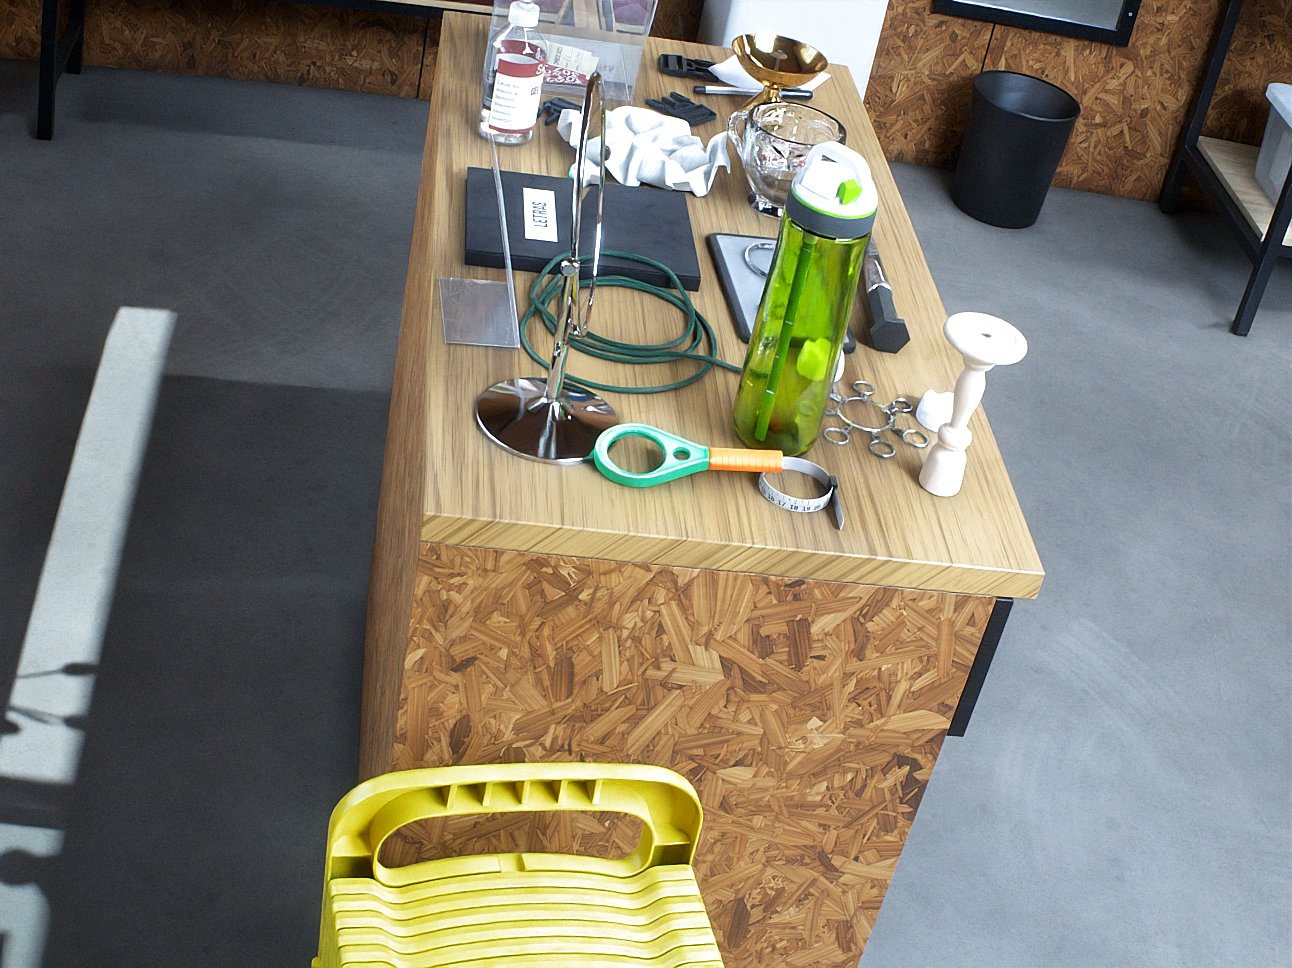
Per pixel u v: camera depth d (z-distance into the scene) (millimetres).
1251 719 2928
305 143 3884
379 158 3886
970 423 1718
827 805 1689
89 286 3305
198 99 3967
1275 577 3263
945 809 2642
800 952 1806
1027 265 4042
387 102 4106
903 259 1952
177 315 3281
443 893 1430
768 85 2125
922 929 2449
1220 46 4161
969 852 2580
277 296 3389
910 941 2428
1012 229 4170
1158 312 3990
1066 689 2906
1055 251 4125
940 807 2643
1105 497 3364
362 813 1423
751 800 1676
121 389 3074
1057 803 2692
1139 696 2924
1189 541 3302
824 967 1822
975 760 2736
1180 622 3102
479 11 3634
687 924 1444
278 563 2799
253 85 4065
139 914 2221
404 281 3509
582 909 1441
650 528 1502
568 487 1526
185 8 3965
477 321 1701
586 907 1444
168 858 2302
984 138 4066
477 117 2037
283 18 4003
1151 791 2748
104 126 3799
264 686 2585
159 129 3828
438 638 1539
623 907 1462
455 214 1853
